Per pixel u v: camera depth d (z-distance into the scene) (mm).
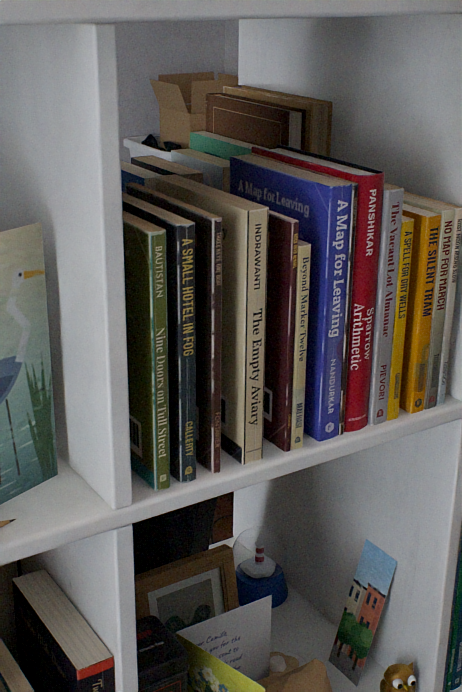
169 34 3775
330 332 765
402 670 989
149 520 1089
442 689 1016
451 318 837
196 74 3746
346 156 943
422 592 975
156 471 714
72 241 661
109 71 585
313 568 1141
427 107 838
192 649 885
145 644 871
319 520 1110
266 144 969
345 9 655
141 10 575
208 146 1028
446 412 860
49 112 652
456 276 824
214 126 1045
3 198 764
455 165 823
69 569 804
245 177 814
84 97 600
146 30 3718
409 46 842
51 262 702
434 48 818
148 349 683
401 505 976
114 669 757
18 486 712
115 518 696
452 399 879
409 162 870
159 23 3738
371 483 1012
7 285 658
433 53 820
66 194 654
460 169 819
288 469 775
